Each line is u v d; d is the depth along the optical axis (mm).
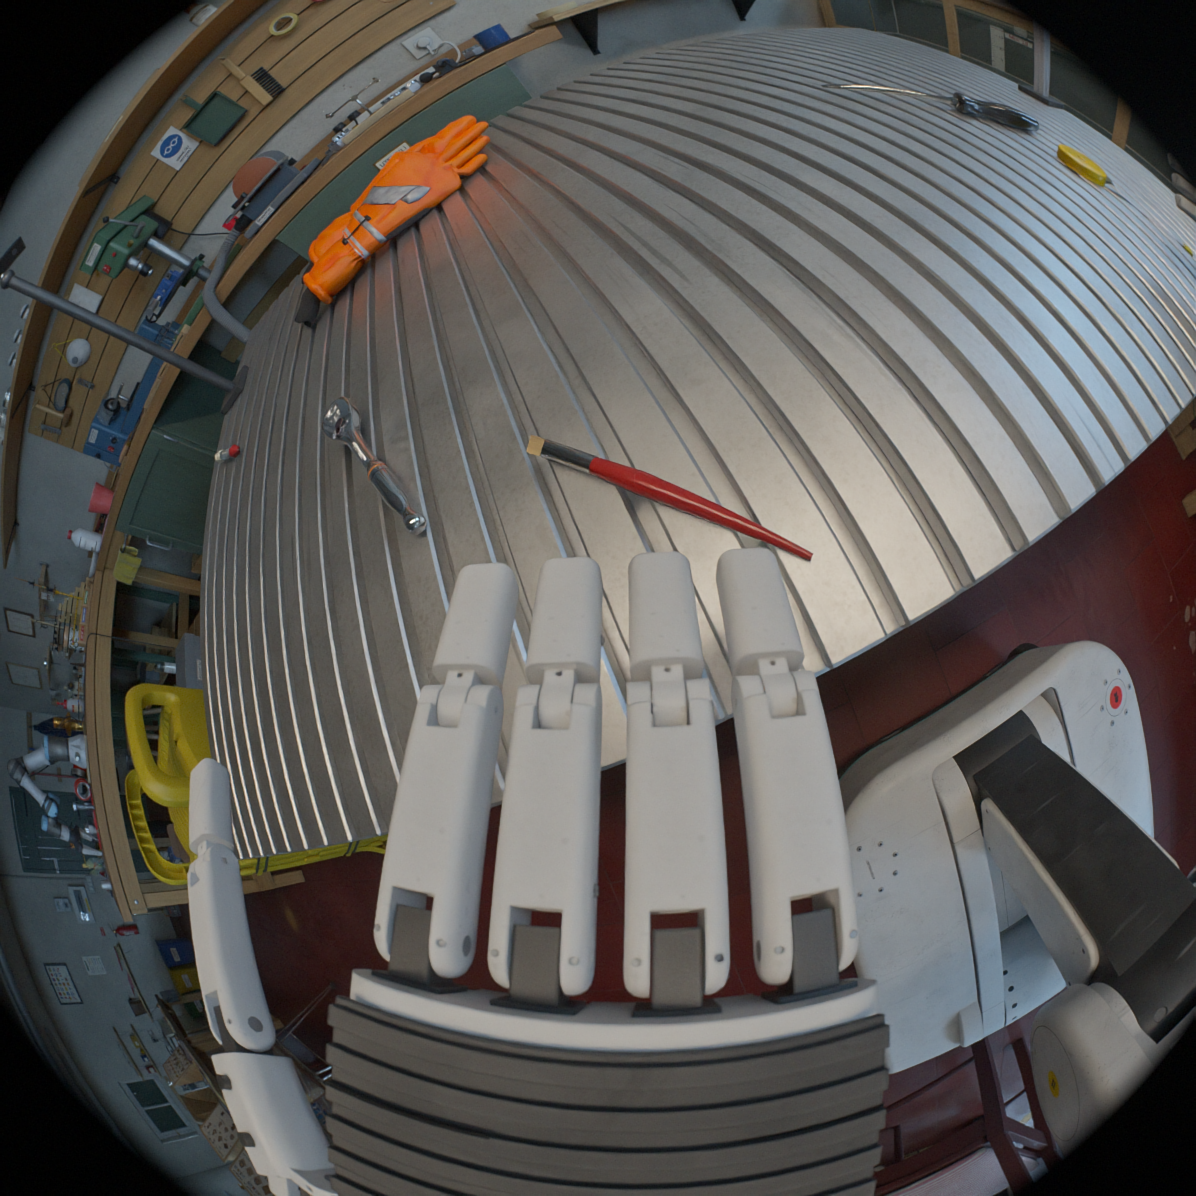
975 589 684
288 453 323
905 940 343
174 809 485
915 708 704
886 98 152
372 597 233
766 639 82
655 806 64
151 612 1904
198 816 76
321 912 1240
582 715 76
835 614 143
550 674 85
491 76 377
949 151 129
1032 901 206
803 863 54
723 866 57
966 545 126
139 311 622
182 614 1781
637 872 57
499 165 316
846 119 167
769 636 82
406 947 51
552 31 296
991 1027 225
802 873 53
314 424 311
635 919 53
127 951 1461
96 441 664
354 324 328
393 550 240
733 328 176
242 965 51
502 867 59
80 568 1232
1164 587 420
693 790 65
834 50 185
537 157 291
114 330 242
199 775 86
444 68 381
